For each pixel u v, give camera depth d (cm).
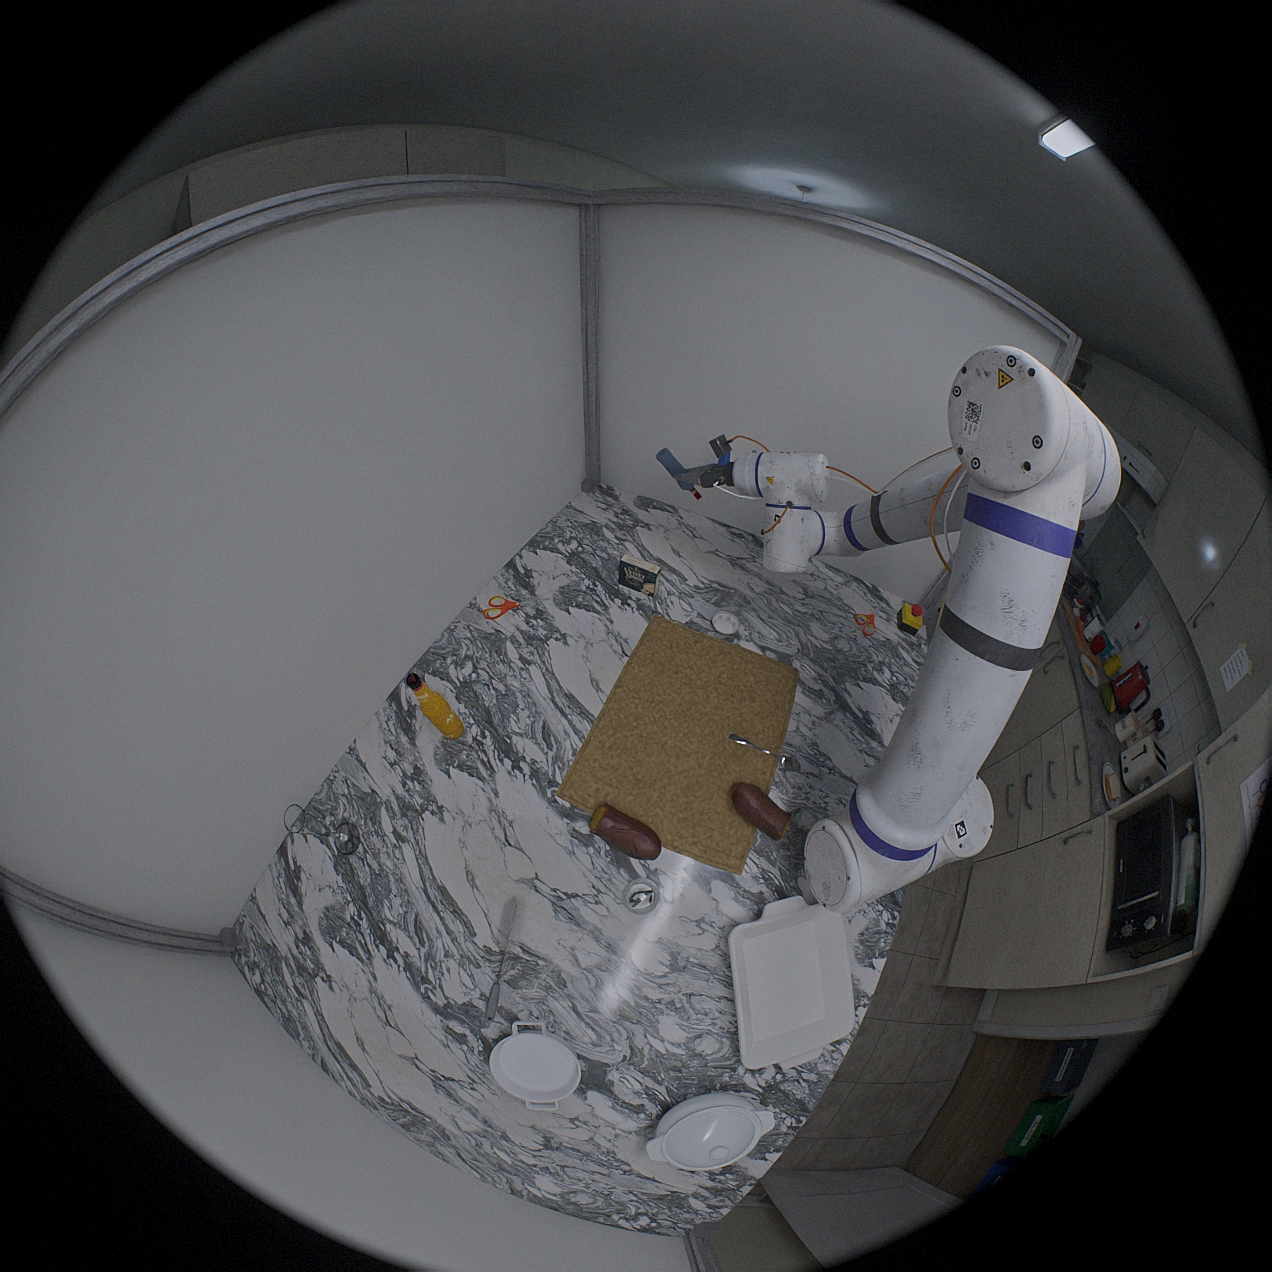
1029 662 22.2
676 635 95.9
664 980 49.4
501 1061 36.4
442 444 71.2
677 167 122.0
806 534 71.2
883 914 52.3
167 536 26.8
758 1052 36.0
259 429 35.2
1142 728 45.7
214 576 36.3
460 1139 21.6
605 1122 28.7
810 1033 37.0
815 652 93.4
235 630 42.2
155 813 26.8
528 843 65.6
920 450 73.6
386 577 71.9
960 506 38.2
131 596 22.8
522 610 100.8
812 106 30.3
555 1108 29.0
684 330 84.0
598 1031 42.7
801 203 43.1
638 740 79.1
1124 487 72.1
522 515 109.3
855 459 86.4
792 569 73.5
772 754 75.6
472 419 75.4
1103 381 62.2
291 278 26.1
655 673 89.2
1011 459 18.0
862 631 97.5
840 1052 34.0
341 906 52.1
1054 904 45.2
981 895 85.6
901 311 52.6
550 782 73.5
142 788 24.9
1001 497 20.7
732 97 37.5
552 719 82.2
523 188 44.1
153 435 19.5
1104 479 14.0
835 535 71.0
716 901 58.7
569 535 119.6
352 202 23.5
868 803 40.3
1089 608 99.5
